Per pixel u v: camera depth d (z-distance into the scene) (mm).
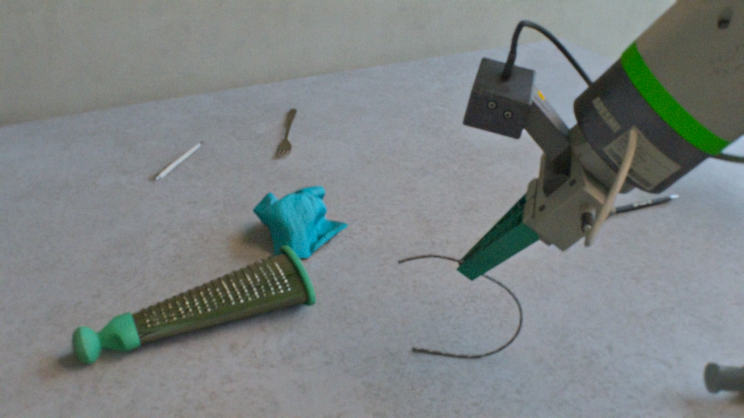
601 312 725
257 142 1093
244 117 1181
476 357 664
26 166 1023
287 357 667
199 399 619
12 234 859
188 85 1388
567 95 1269
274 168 1015
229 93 1280
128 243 841
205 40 1358
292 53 1456
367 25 1503
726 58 405
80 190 958
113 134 1122
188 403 615
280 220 801
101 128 1143
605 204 444
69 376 644
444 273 786
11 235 857
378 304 738
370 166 1020
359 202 927
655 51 438
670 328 702
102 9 1242
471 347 679
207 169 1012
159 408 610
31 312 726
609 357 665
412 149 1070
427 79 1343
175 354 670
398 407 611
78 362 660
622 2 1806
